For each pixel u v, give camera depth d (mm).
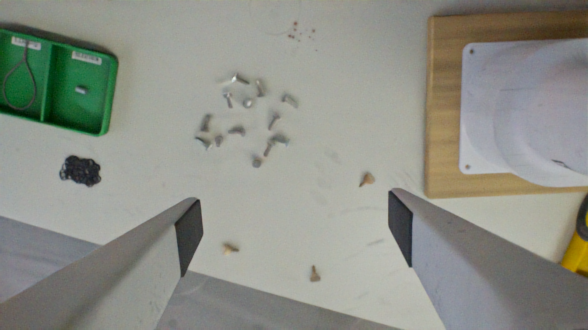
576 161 297
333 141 460
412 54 439
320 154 464
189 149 464
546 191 452
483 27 415
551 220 478
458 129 438
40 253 1493
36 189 477
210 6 430
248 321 1543
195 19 433
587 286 71
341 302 504
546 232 481
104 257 97
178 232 125
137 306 94
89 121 454
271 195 475
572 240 477
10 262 1503
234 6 430
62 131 461
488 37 417
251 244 488
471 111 406
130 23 435
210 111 454
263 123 457
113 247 103
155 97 452
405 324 509
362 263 492
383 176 468
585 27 413
